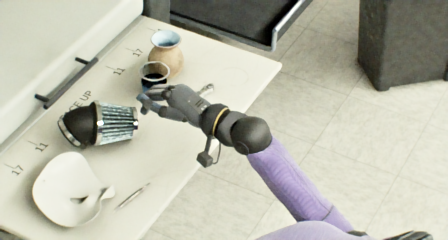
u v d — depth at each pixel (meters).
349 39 3.774
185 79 2.058
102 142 1.865
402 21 3.320
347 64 3.651
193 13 3.143
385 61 3.431
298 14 3.154
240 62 2.110
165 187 1.811
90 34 2.035
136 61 2.100
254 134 1.688
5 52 1.968
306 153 3.265
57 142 1.893
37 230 1.715
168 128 1.937
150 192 1.799
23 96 1.876
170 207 3.051
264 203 3.080
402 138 3.341
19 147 1.878
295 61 3.652
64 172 1.805
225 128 1.715
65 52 1.978
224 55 2.128
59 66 1.960
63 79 1.991
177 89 1.751
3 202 1.763
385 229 3.010
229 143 1.710
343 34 3.798
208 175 3.167
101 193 1.782
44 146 1.883
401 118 3.422
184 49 2.139
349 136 3.339
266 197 3.100
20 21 2.053
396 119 3.417
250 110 3.425
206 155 1.696
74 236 1.708
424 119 3.423
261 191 3.120
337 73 3.606
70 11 2.087
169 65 2.024
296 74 3.592
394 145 3.312
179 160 1.868
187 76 2.066
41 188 1.754
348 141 3.319
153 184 1.816
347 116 3.420
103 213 1.754
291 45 3.728
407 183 3.171
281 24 2.990
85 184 1.803
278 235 1.440
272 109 3.433
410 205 3.094
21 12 2.079
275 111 3.426
